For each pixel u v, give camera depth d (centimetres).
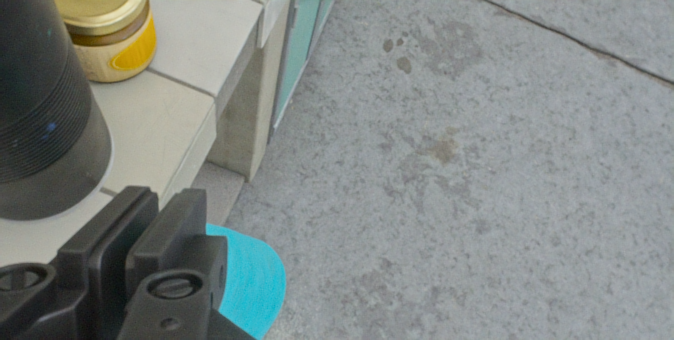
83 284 9.9
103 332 10.3
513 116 147.5
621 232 138.3
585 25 166.3
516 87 151.8
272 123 115.9
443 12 158.6
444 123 142.7
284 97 121.1
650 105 157.6
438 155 138.4
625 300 130.7
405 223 129.0
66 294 9.8
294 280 118.8
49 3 24.4
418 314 120.5
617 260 134.8
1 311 8.2
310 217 125.4
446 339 119.3
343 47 147.2
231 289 22.4
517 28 160.9
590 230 137.0
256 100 90.7
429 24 155.8
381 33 151.5
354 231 125.9
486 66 153.1
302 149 132.3
